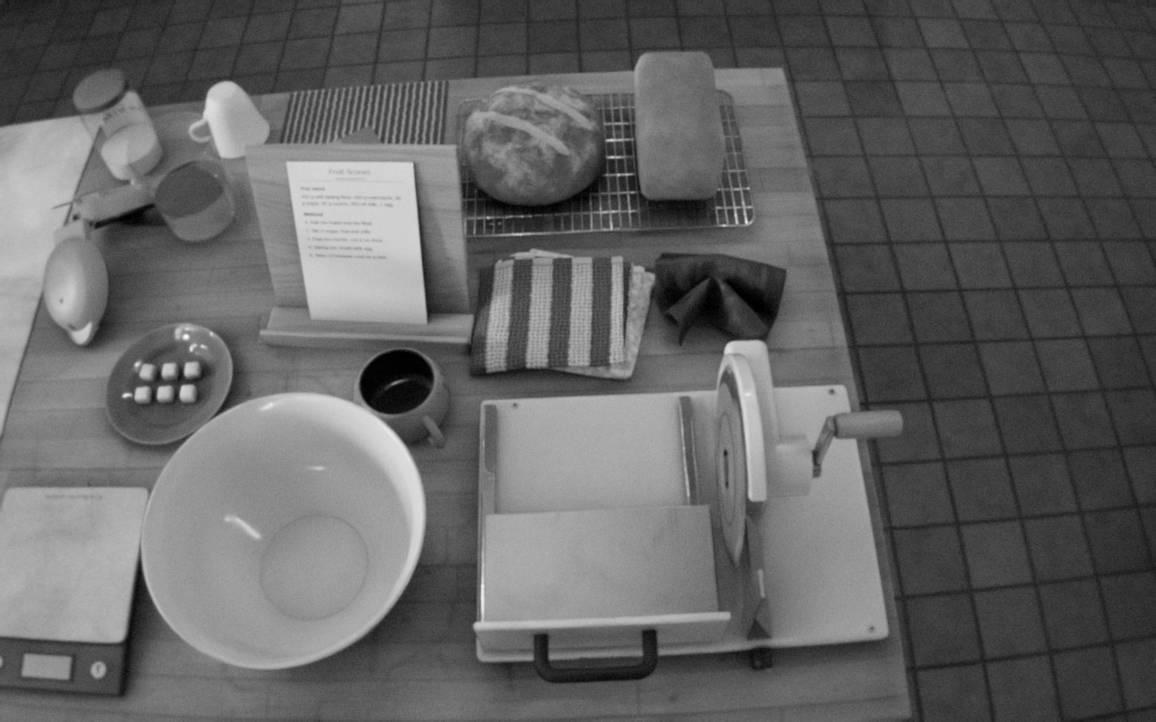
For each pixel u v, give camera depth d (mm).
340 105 1393
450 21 2863
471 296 1200
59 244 1154
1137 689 1738
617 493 1022
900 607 1869
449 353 1153
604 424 1066
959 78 2681
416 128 1359
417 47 2803
